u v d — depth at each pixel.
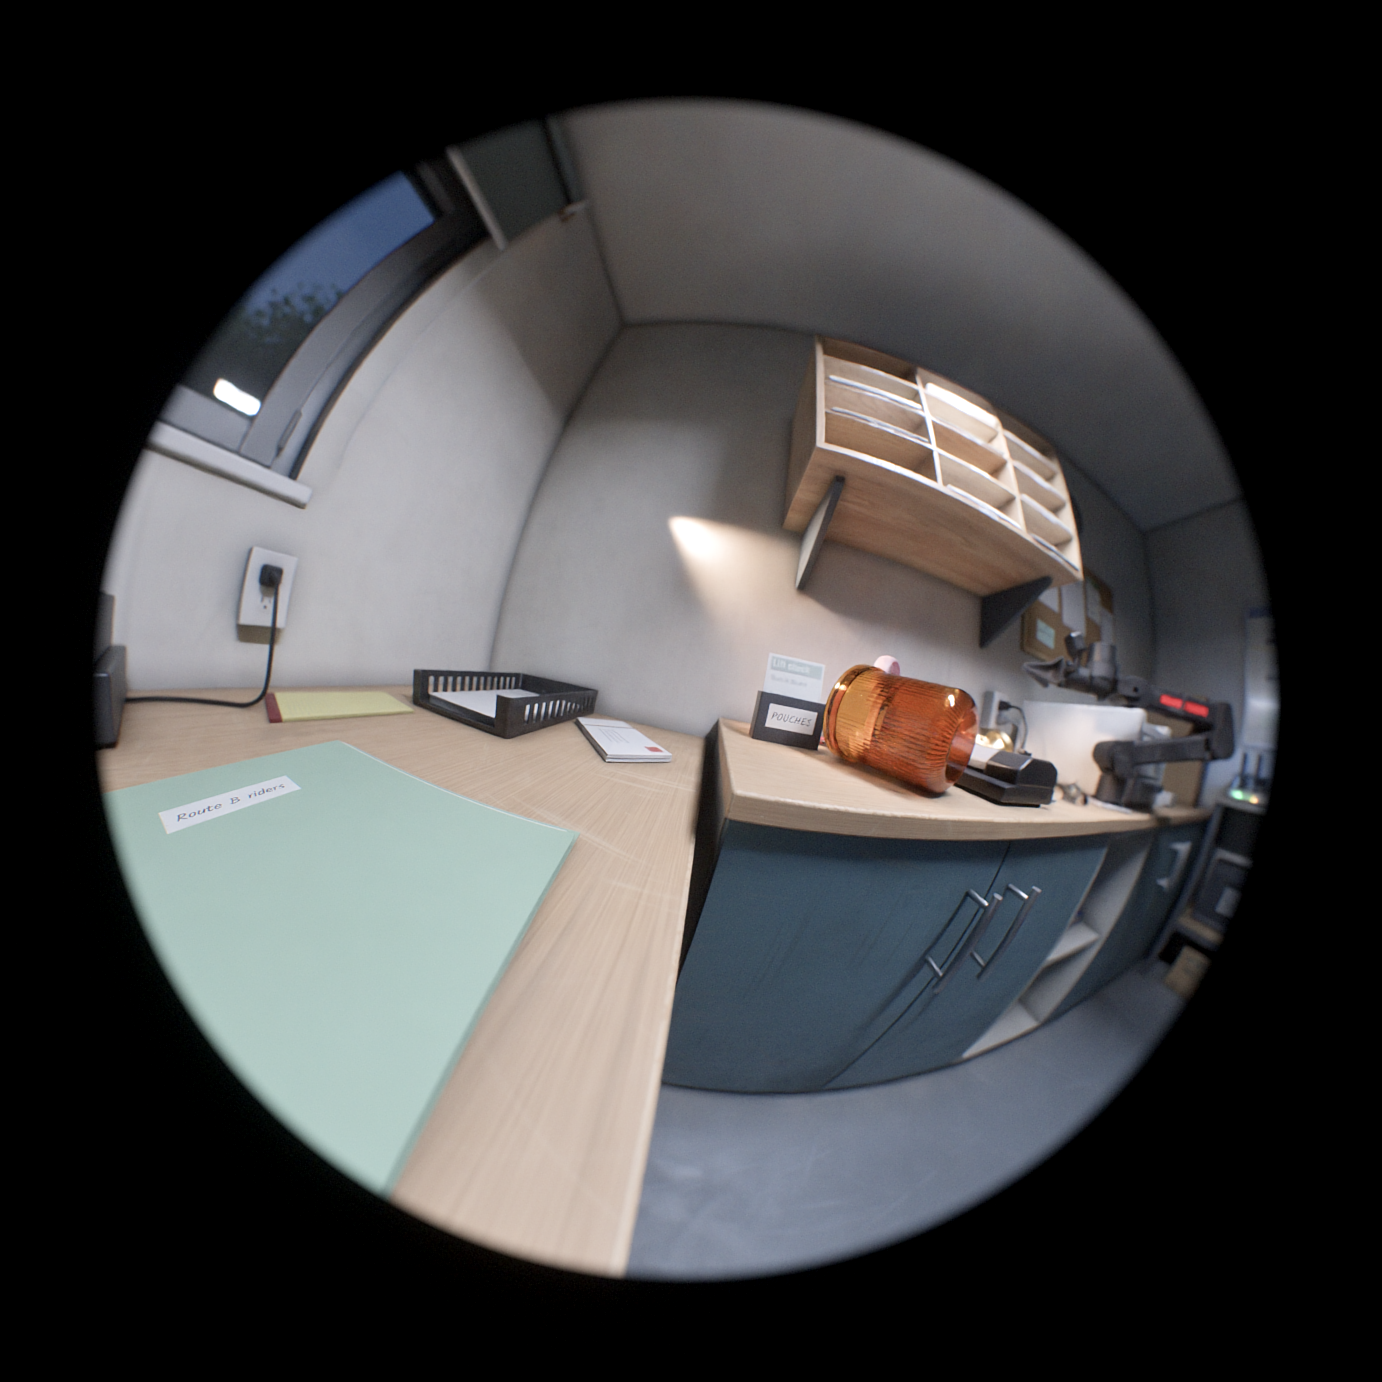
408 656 0.462
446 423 0.345
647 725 0.689
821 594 0.643
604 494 0.696
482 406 0.401
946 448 0.368
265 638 0.164
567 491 0.708
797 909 0.218
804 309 0.496
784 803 0.203
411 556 0.407
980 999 0.182
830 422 0.371
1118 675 0.193
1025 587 0.418
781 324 0.587
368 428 0.207
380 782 0.144
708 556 0.671
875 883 0.209
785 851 0.218
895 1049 0.200
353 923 0.050
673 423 0.669
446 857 0.113
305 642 0.233
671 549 0.680
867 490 0.413
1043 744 0.430
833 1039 0.213
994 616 0.531
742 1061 0.229
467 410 0.373
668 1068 0.243
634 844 0.199
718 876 0.225
